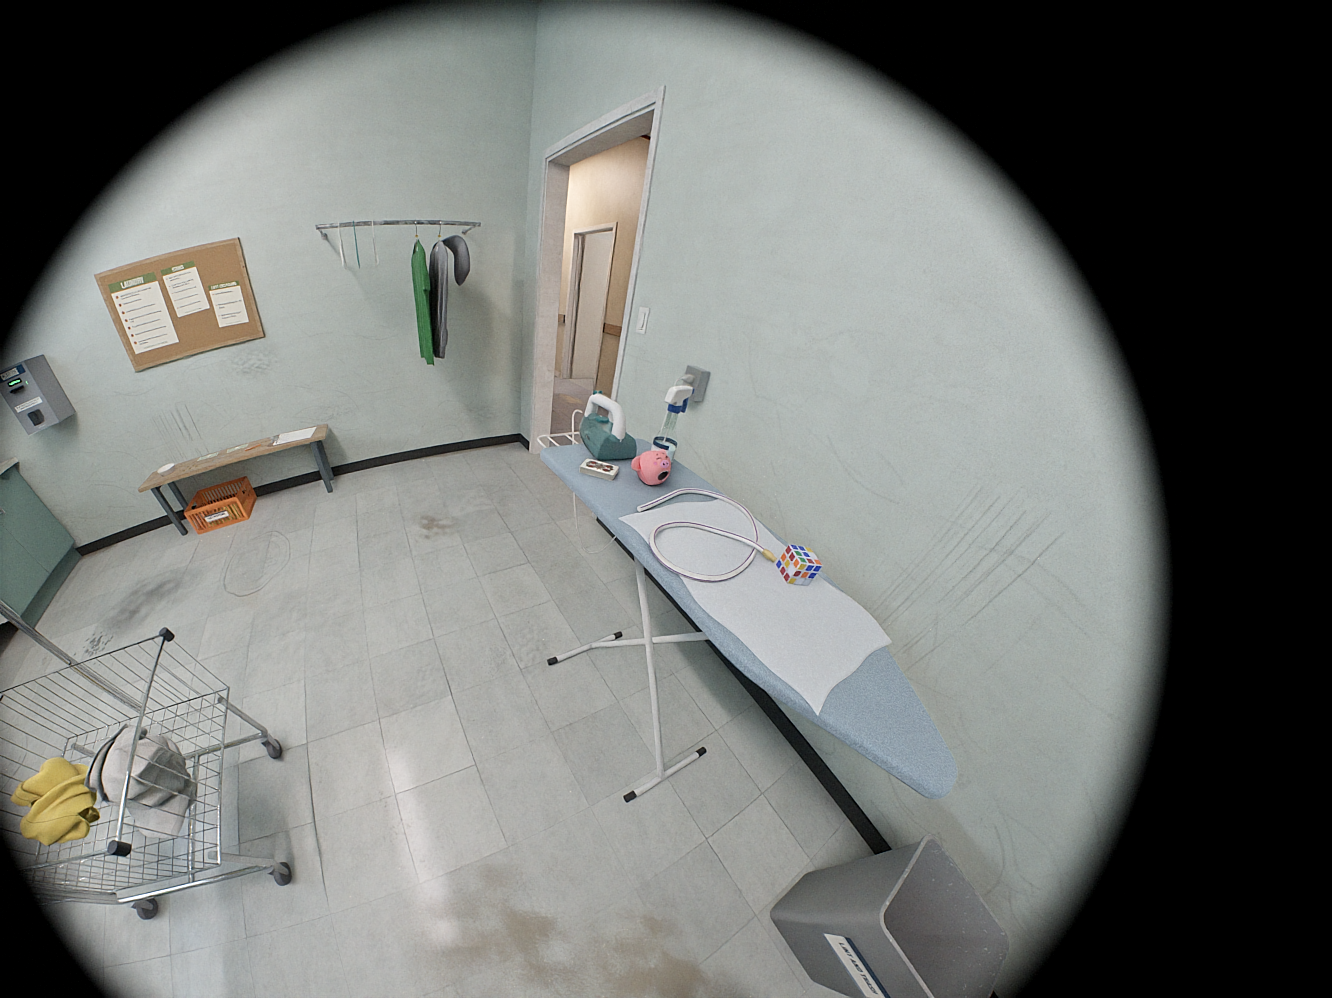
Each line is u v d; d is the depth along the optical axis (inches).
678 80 24.46
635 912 32.82
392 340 78.35
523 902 33.07
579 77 35.08
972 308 16.09
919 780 13.38
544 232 65.44
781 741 49.12
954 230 14.26
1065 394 12.58
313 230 51.52
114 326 40.59
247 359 63.02
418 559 72.17
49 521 50.40
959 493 22.43
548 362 92.10
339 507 84.36
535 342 86.69
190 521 69.58
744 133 23.37
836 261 23.92
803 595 22.88
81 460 51.09
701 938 30.54
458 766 43.97
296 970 23.74
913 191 15.06
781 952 28.59
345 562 69.79
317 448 79.46
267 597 60.80
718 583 22.90
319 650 54.02
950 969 15.67
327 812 36.99
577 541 80.64
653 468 29.87
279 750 40.72
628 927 31.61
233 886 27.99
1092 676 14.13
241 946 23.74
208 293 48.34
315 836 34.63
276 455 82.77
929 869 21.37
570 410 150.91
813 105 16.52
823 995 24.33
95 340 39.52
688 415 50.82
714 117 24.61
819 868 35.40
